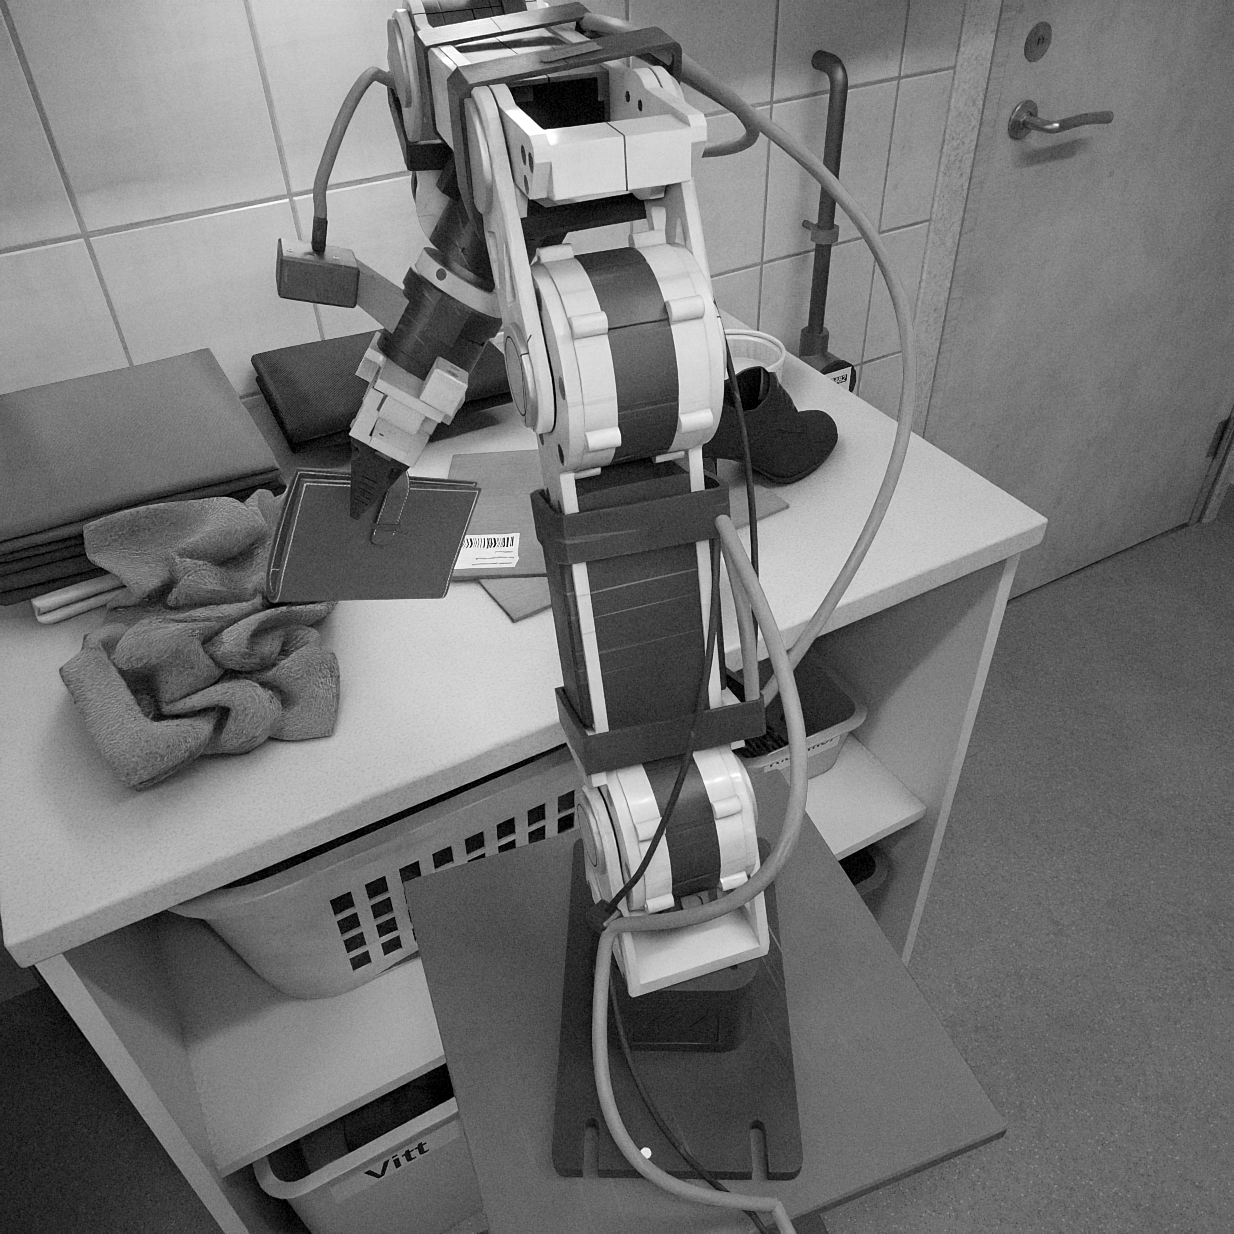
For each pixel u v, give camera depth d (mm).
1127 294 1875
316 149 1074
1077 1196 1368
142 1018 906
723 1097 557
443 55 462
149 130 993
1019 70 1472
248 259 1102
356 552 689
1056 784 1894
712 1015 552
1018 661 2142
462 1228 1360
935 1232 1340
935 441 1845
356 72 1052
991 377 1821
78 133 967
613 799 489
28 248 1001
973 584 1070
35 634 890
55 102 946
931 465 1050
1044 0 1425
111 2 925
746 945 540
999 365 1813
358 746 780
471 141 400
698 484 455
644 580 467
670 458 453
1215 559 2379
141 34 949
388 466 613
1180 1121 1437
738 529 976
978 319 1721
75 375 1084
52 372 1071
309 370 1102
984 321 1731
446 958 636
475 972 629
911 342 499
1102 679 2095
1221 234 1911
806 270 1475
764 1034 583
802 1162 531
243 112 1023
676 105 378
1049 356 1866
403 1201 1241
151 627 776
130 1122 1478
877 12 1300
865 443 1085
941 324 1661
